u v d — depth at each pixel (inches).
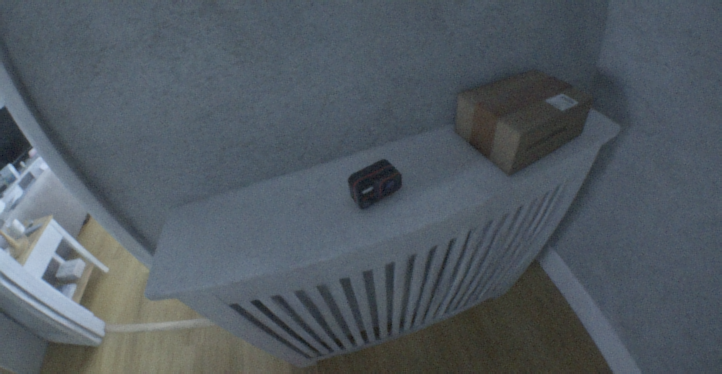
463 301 26.21
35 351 30.62
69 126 12.90
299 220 14.24
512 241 19.30
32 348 30.29
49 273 46.16
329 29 13.08
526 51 15.60
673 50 8.60
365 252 12.16
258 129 15.75
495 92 14.27
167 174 16.37
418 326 27.71
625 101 15.22
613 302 17.33
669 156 10.92
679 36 7.62
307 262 11.96
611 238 18.71
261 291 14.34
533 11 13.77
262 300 15.42
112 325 39.93
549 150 12.46
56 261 47.69
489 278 24.08
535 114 11.59
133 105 13.28
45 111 11.91
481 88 15.05
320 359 28.85
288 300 15.95
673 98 9.72
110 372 31.23
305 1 12.06
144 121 13.97
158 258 13.95
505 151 12.32
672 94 9.74
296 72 14.15
